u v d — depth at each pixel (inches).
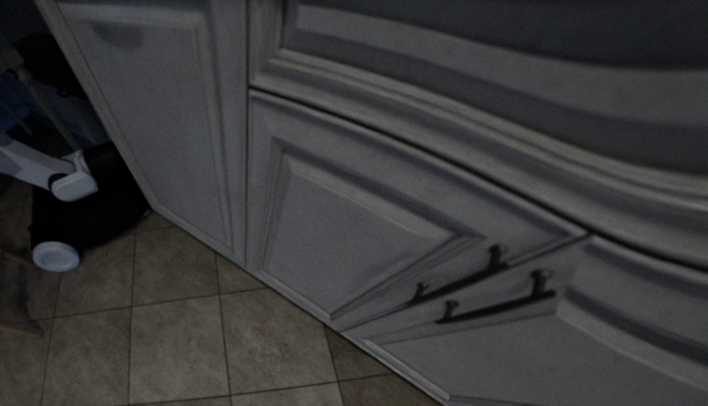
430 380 23.25
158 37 11.45
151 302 37.74
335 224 14.84
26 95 52.61
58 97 42.00
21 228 47.72
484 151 7.04
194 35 10.25
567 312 8.86
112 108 20.82
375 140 9.14
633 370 8.46
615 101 4.58
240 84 11.11
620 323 7.85
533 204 7.06
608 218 5.98
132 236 43.28
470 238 9.68
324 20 6.97
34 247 35.84
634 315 7.11
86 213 37.87
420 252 12.36
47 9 14.55
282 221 18.46
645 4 3.98
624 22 4.12
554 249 7.55
